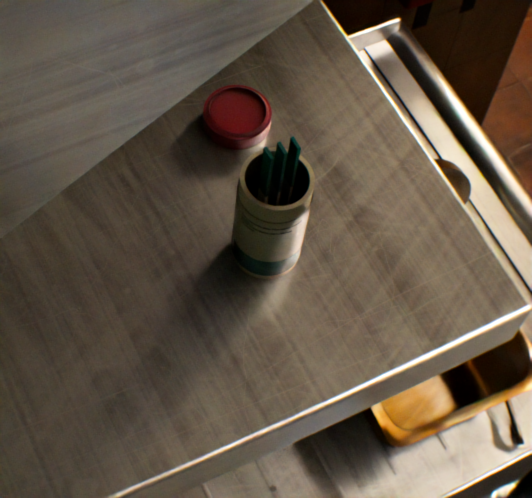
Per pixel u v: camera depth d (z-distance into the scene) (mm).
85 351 467
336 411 468
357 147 523
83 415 451
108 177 513
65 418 451
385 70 1302
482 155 1227
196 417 452
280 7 287
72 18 255
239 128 518
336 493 1036
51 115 282
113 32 266
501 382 1054
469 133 1242
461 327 474
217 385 459
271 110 524
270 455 1056
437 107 1271
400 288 484
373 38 1312
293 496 1034
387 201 507
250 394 457
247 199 439
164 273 487
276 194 449
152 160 518
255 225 448
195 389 458
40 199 313
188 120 530
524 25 2487
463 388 1092
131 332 471
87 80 277
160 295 481
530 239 1178
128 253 492
